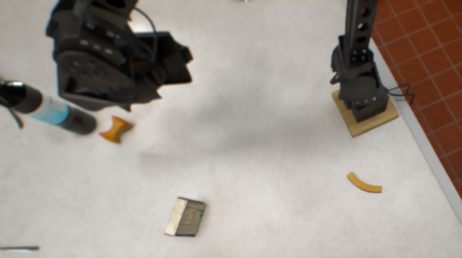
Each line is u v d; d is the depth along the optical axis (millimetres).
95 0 291
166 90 723
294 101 715
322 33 752
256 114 709
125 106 448
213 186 674
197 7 770
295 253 643
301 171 680
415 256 640
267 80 727
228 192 671
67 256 644
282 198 667
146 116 709
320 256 641
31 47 749
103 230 655
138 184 676
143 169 683
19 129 704
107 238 652
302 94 719
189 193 671
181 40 751
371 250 643
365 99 587
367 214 659
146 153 691
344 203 664
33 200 670
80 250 647
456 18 1603
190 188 673
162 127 703
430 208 661
